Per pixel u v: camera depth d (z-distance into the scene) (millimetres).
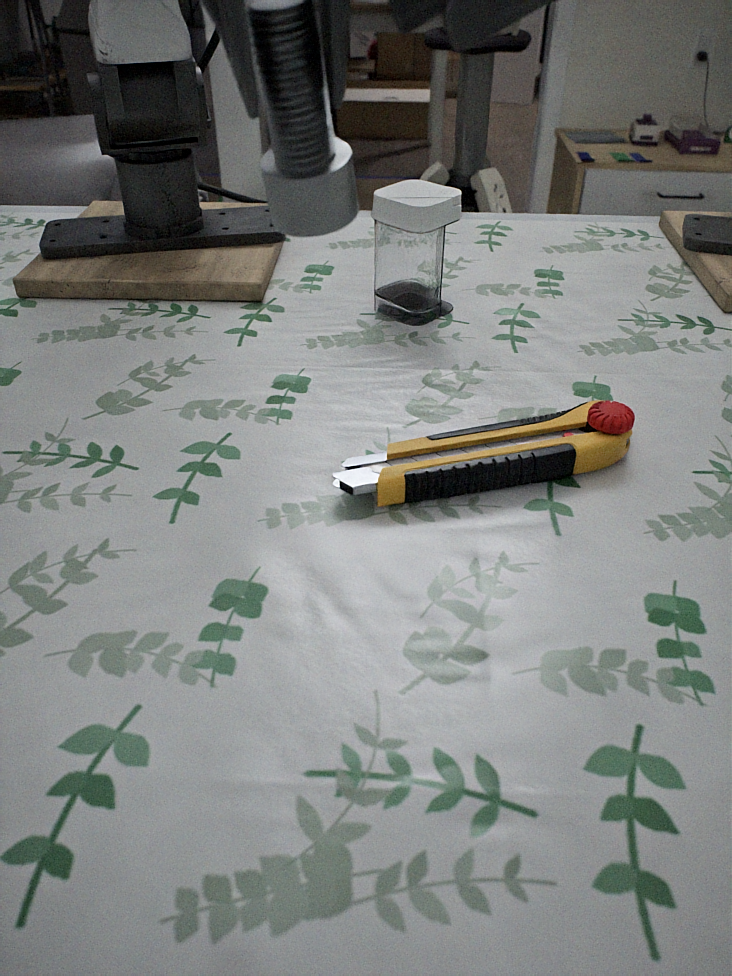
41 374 504
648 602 342
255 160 2782
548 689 304
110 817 261
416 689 304
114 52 523
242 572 356
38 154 1714
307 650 319
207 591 346
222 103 2671
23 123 1742
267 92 227
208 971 223
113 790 269
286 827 258
